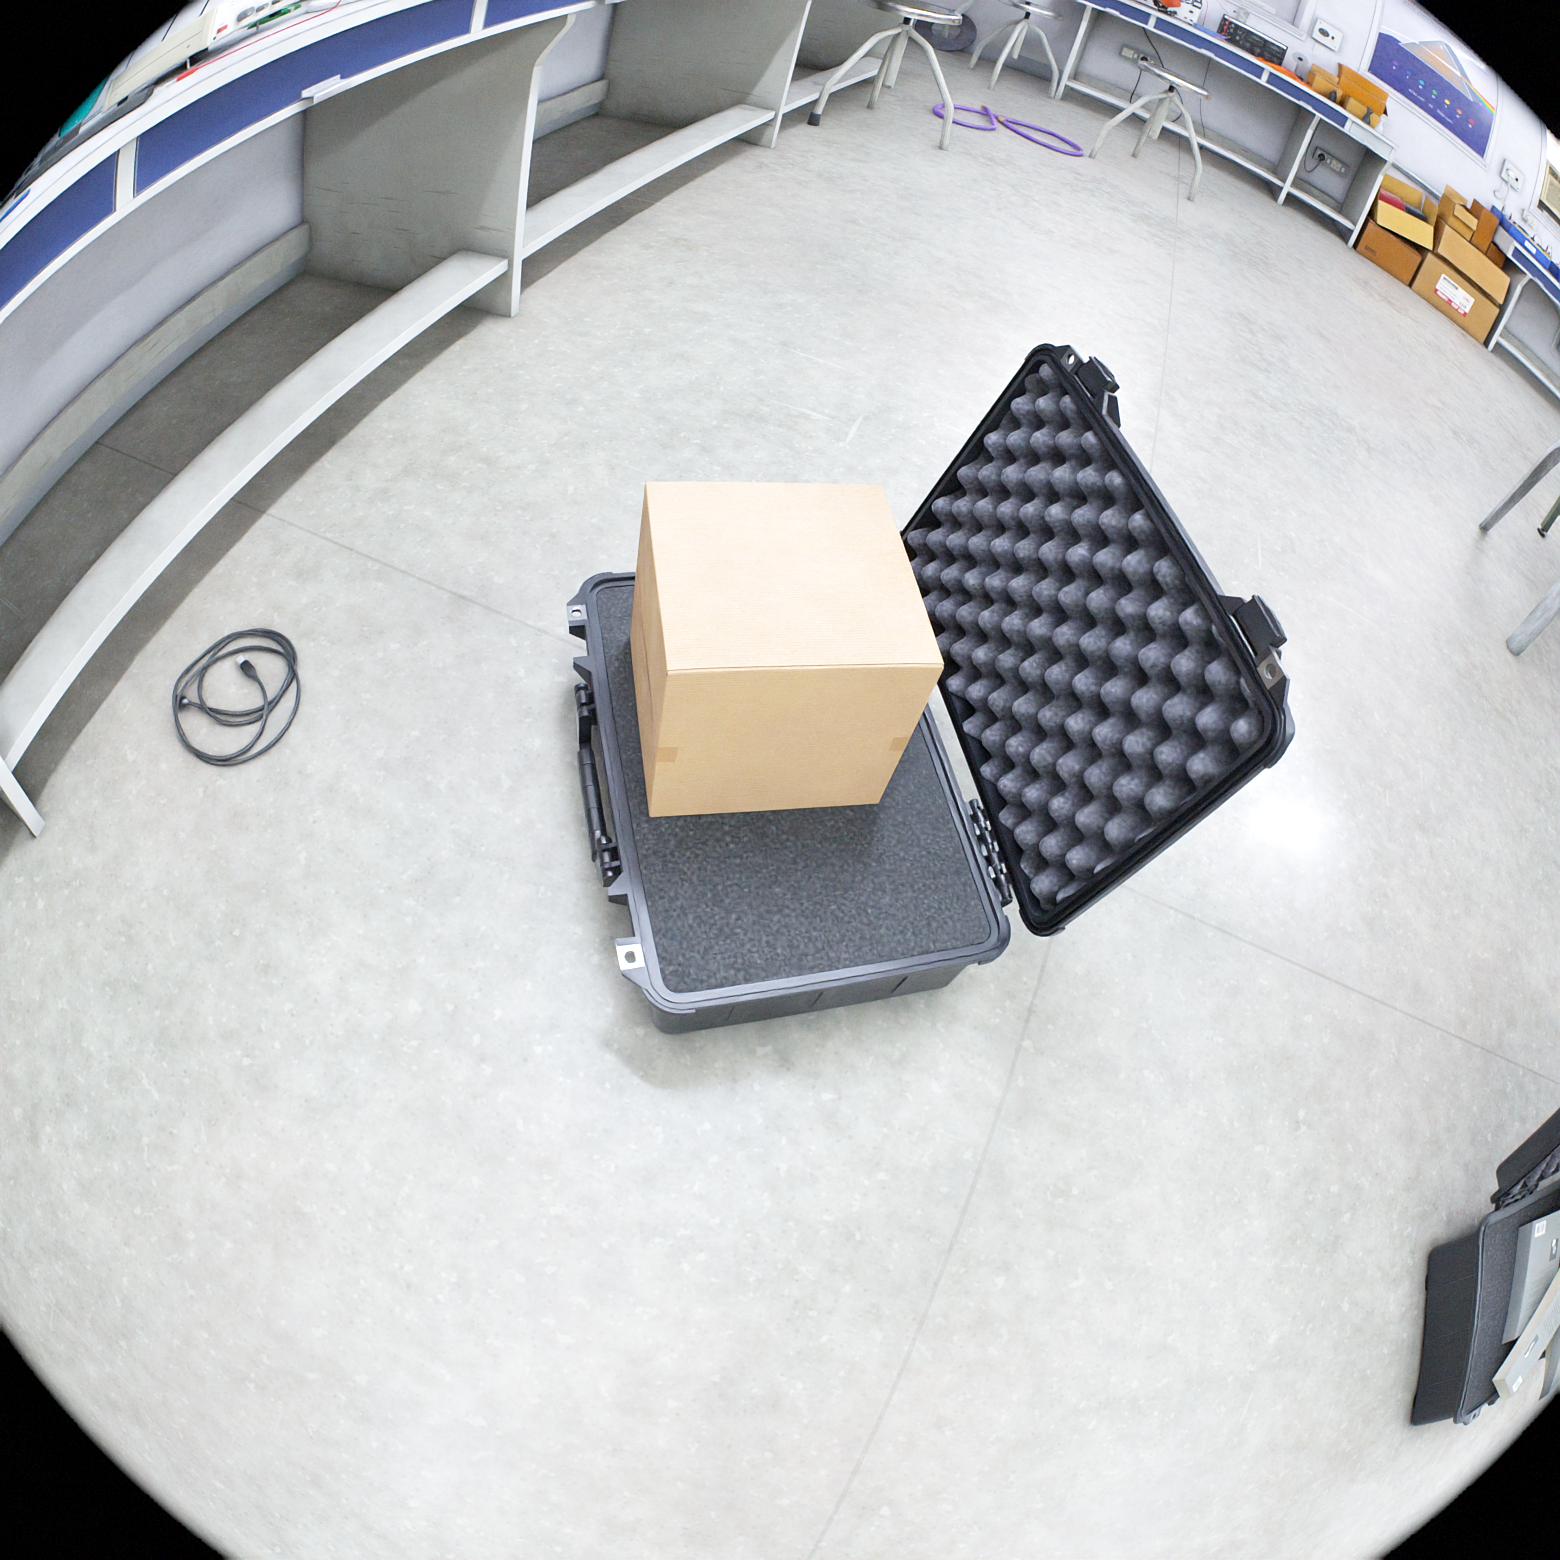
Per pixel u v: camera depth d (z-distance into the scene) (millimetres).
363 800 931
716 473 1292
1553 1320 594
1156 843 722
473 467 1221
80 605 839
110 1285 565
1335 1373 742
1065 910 811
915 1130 861
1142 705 736
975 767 917
